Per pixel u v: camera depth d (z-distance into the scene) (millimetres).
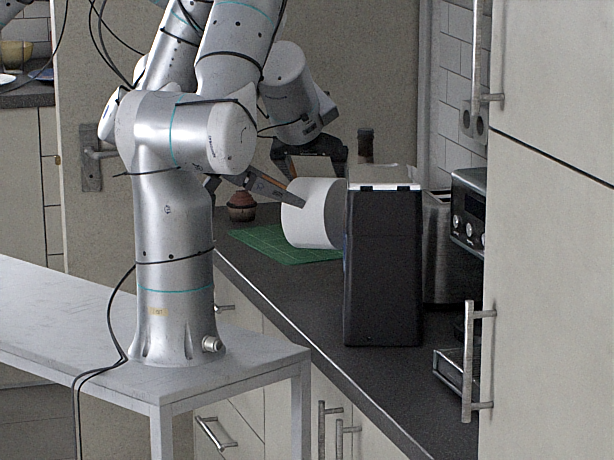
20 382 5648
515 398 2381
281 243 3709
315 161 4197
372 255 3038
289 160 3564
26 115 5302
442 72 4056
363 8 4106
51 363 2985
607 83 2032
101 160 4038
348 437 3081
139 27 3962
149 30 3971
